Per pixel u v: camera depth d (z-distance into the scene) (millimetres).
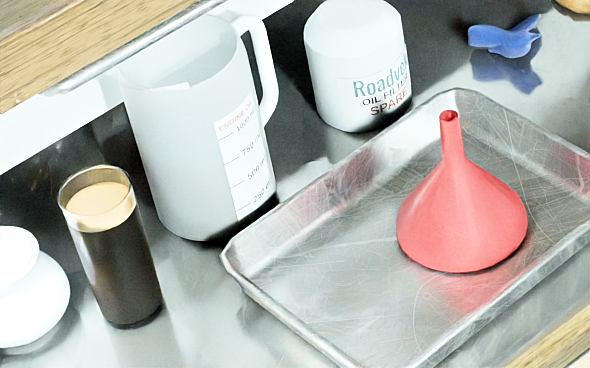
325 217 1409
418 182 1428
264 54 1426
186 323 1348
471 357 1271
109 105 1413
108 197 1299
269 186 1417
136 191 1482
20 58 1100
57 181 1510
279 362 1300
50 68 1120
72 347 1349
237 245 1357
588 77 1498
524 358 1228
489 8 1599
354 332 1309
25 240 1328
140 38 1308
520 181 1408
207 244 1415
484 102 1437
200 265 1397
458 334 1260
